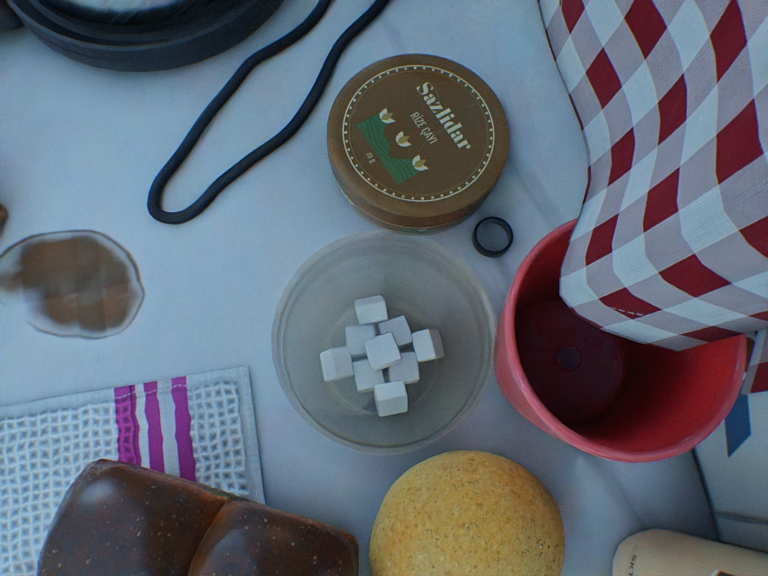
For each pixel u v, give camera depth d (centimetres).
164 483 26.4
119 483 25.8
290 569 24.3
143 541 24.5
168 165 37.3
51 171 37.8
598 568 32.7
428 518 28.4
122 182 37.7
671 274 17.9
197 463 33.4
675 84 18.7
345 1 41.4
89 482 25.9
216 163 38.2
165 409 34.1
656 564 27.7
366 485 33.5
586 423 33.5
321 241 37.0
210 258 36.6
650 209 18.3
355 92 35.8
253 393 34.7
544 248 27.2
